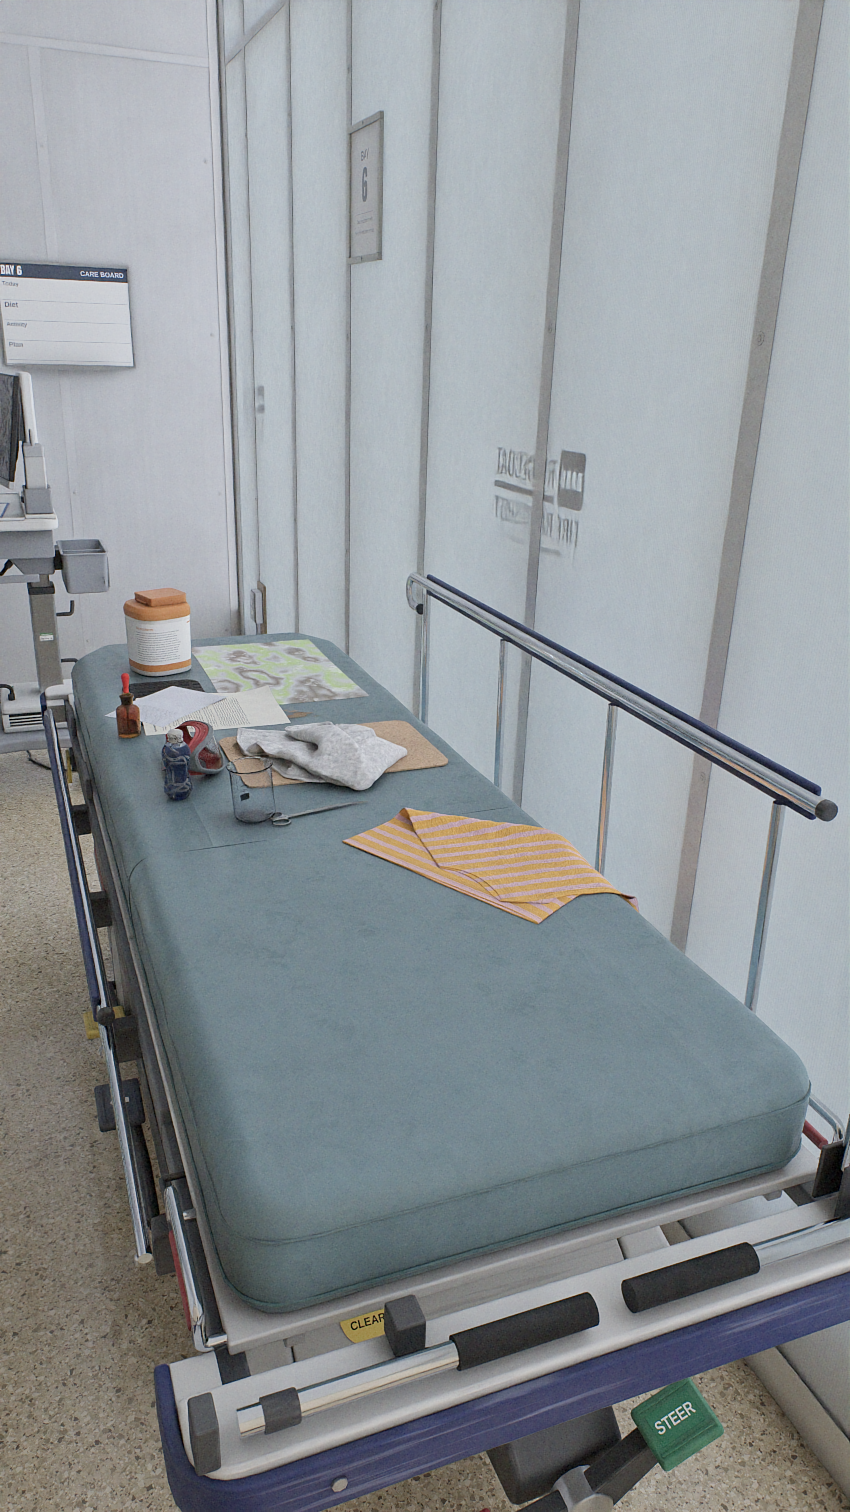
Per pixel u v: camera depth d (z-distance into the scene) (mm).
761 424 1384
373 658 2988
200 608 4567
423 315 2387
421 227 2344
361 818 1686
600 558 1793
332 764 1799
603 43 1626
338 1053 1132
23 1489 1431
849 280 1222
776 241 1321
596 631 1830
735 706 1496
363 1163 982
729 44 1368
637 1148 1059
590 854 1937
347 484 3026
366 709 2182
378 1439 881
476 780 1845
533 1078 1103
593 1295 1007
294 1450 863
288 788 1789
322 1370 927
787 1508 1436
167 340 4145
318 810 1700
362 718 2130
